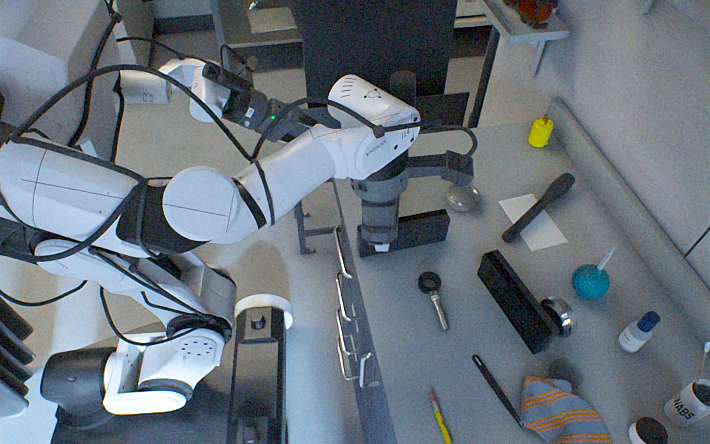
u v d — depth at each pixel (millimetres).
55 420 1557
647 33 802
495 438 660
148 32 2811
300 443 1514
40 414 1569
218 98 1010
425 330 764
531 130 1041
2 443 1512
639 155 858
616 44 876
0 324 1415
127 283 910
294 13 2835
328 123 1508
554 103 1052
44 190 469
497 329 765
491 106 1410
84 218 485
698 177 743
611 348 746
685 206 775
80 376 1286
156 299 1003
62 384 1282
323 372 1662
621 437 661
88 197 484
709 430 668
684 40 734
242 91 1029
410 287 815
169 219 496
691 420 649
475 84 2766
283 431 1412
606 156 945
